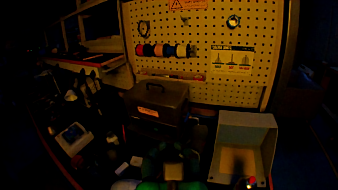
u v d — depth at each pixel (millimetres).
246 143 506
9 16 1508
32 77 853
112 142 511
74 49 815
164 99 466
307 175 597
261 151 454
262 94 583
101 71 606
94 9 986
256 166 393
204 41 573
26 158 661
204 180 383
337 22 1215
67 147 419
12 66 1597
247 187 227
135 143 579
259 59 510
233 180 358
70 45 3787
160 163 189
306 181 549
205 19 538
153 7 600
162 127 481
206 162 466
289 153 918
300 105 1024
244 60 535
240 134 499
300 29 2333
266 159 378
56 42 2944
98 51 857
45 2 2548
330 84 1428
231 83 593
